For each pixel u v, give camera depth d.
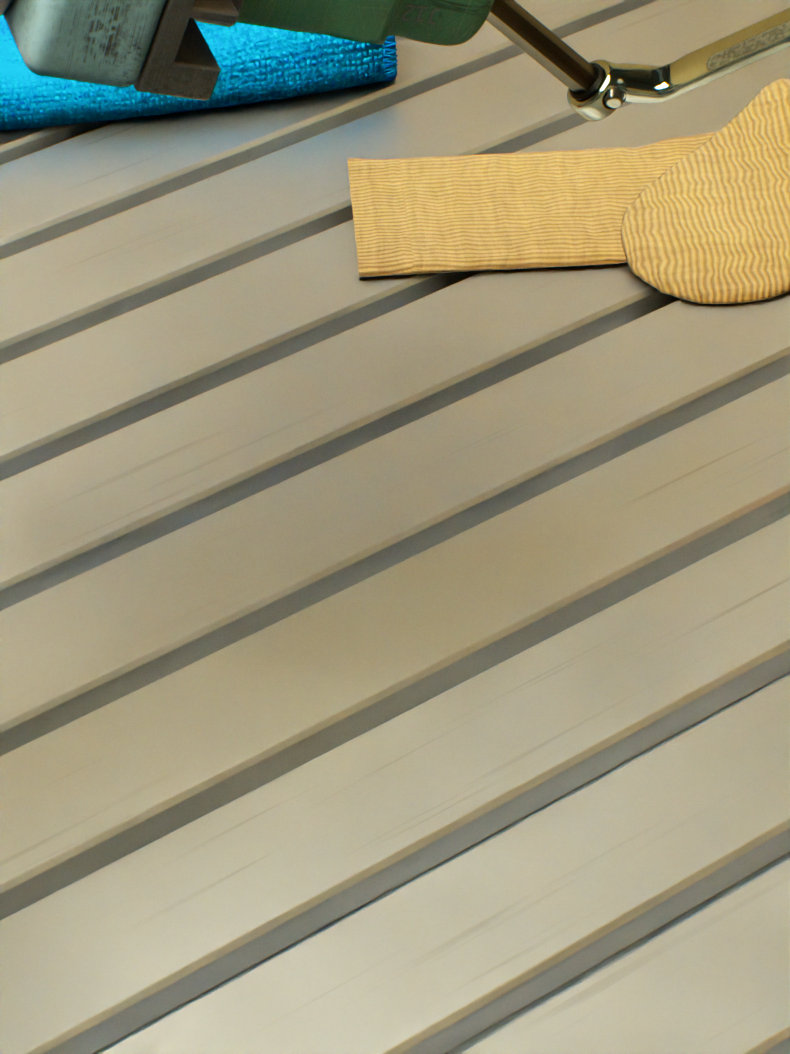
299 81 1.013
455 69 1.044
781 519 0.833
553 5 1.075
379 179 0.975
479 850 0.731
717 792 0.746
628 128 1.005
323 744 0.773
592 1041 0.681
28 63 0.708
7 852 0.734
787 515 0.836
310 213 0.967
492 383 0.902
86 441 0.882
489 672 0.784
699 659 0.787
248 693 0.780
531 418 0.874
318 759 0.759
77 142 1.005
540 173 0.976
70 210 0.971
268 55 1.007
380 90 1.029
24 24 0.710
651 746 0.775
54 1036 0.686
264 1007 0.692
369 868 0.728
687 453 0.859
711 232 0.939
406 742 0.763
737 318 0.913
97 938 0.710
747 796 0.745
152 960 0.704
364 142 1.001
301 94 1.021
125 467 0.859
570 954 0.705
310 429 0.872
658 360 0.896
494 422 0.873
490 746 0.761
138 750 0.763
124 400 0.886
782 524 0.832
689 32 1.057
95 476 0.856
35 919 0.716
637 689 0.778
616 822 0.738
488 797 0.746
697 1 1.075
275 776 0.768
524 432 0.869
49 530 0.837
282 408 0.881
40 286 0.936
